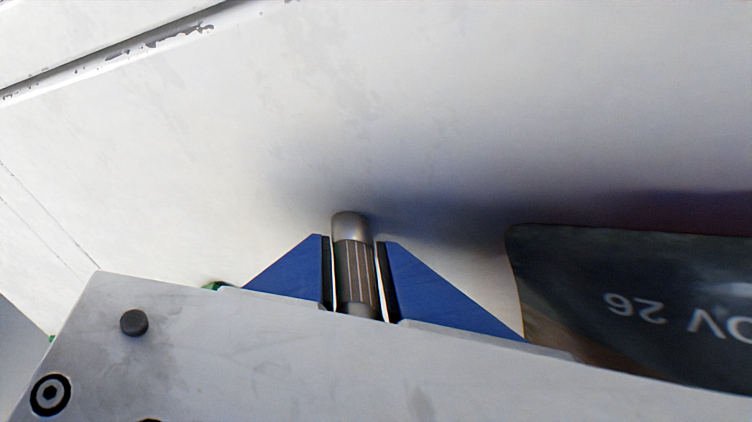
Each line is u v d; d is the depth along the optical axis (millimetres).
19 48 143
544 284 95
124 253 199
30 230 223
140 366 83
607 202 98
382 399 68
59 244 219
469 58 89
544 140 94
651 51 78
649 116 85
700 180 89
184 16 113
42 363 89
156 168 151
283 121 117
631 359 91
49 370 88
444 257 126
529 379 67
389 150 110
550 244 91
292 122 116
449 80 94
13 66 150
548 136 93
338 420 67
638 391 63
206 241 167
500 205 108
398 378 70
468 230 116
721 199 89
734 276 80
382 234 129
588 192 98
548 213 105
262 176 133
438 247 124
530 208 106
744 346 81
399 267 112
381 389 70
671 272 84
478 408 65
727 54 75
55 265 238
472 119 97
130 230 184
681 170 89
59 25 130
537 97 89
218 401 74
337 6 93
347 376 72
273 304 88
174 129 136
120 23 120
